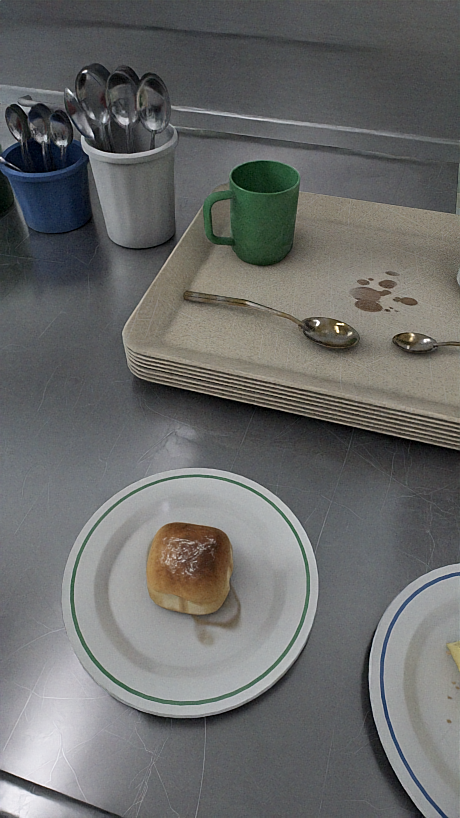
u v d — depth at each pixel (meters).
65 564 0.433
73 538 0.447
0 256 0.708
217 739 0.354
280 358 0.532
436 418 0.467
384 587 0.421
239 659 0.375
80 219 0.746
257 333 0.556
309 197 0.706
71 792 0.336
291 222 0.601
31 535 0.449
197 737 0.355
